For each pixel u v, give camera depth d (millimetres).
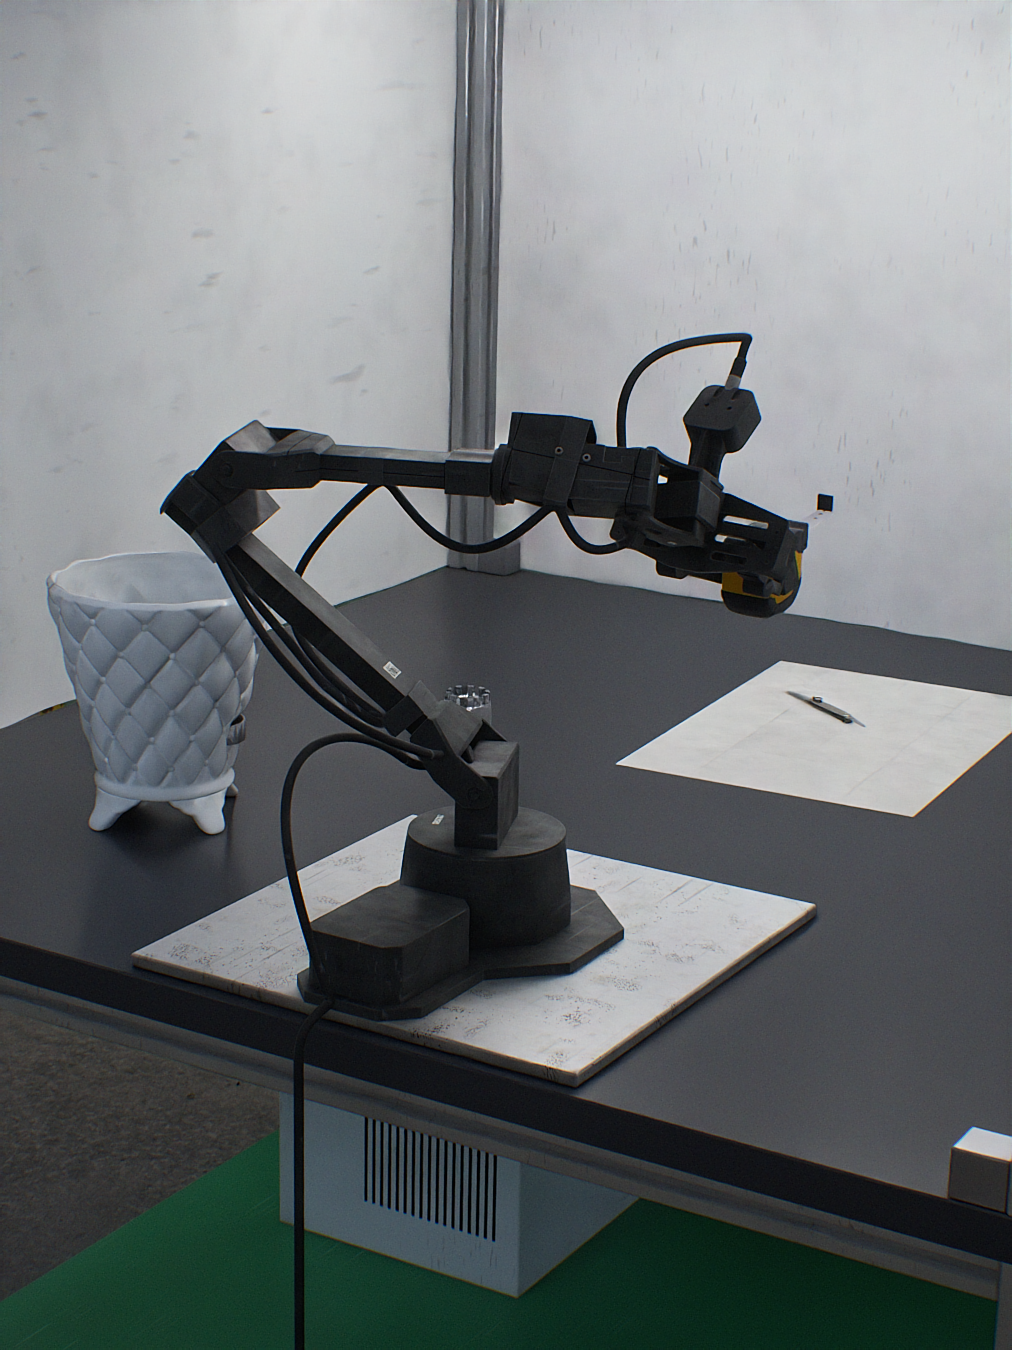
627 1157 1794
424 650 2876
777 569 1989
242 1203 2913
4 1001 2078
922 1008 1953
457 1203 2737
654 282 3060
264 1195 2933
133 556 2367
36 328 2534
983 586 2925
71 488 2615
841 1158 1713
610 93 3030
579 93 3052
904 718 2665
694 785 2447
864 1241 1717
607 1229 2873
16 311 2502
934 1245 1683
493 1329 2663
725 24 2939
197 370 2756
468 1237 2740
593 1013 1905
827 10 2869
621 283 3080
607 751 2541
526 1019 1893
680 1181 1785
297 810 2356
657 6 2978
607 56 3022
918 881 2213
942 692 2758
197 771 2279
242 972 1966
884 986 1992
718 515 2021
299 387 2926
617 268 3077
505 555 3201
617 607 3072
